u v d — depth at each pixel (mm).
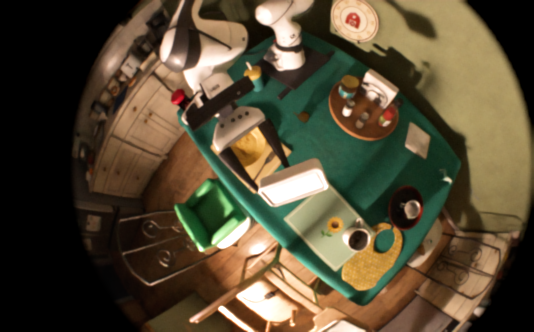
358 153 672
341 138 686
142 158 1108
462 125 609
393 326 875
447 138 779
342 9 608
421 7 311
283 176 311
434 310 666
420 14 350
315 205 629
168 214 1354
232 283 1219
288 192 330
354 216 616
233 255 1281
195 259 1262
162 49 143
